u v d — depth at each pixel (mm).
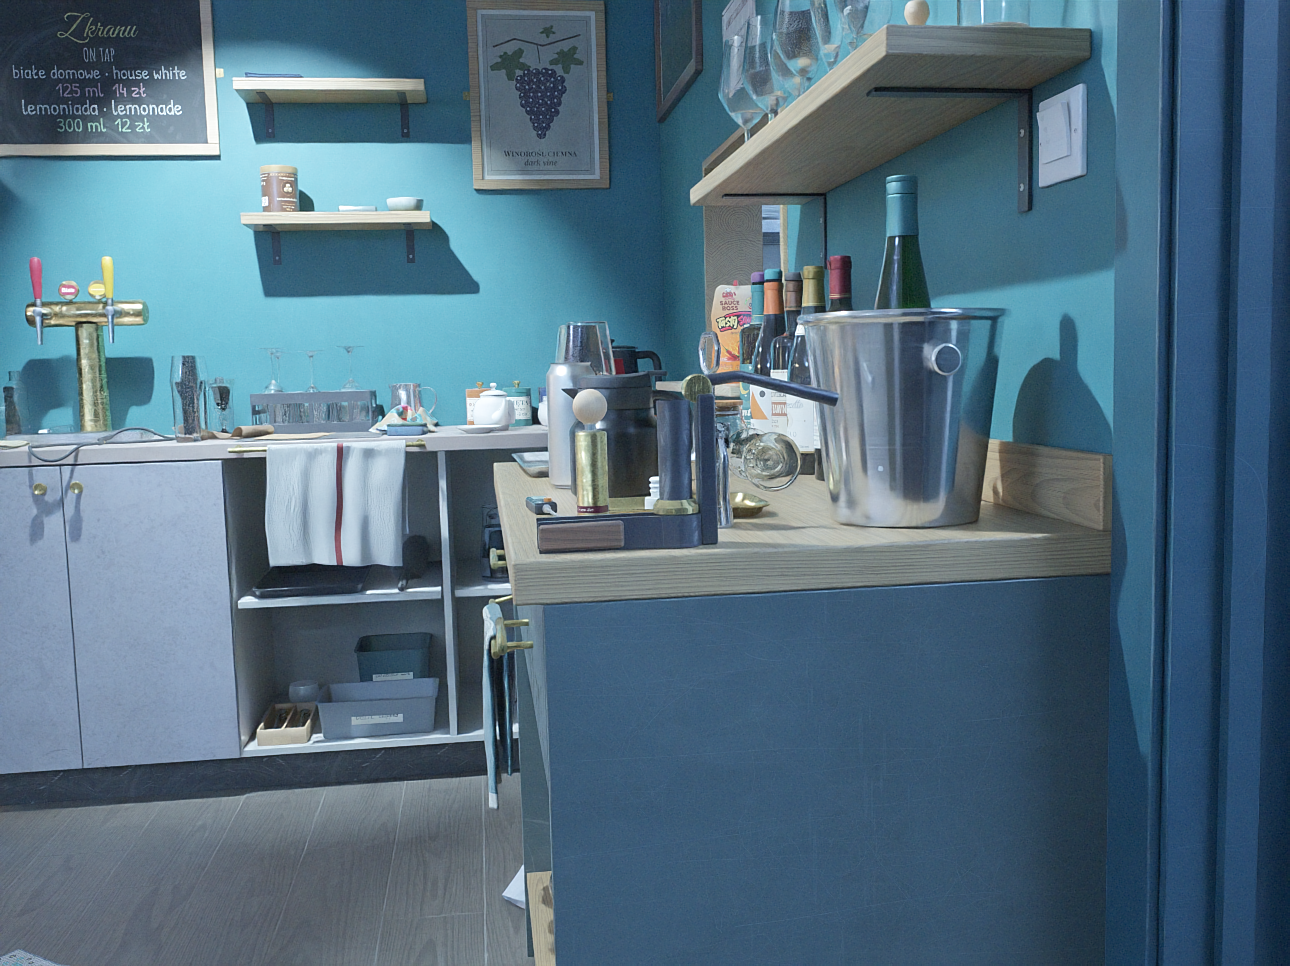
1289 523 1002
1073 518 1124
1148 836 1021
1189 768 1010
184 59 3313
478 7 3403
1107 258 1072
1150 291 984
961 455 1120
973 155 1348
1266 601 1005
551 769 1021
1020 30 1071
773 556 1032
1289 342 986
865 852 1071
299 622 3501
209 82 3317
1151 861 1022
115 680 2914
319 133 3392
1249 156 952
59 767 2914
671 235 3402
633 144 3523
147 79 3304
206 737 2959
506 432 3055
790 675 1045
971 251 1364
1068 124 1111
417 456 3505
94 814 2897
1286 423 992
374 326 3465
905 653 1058
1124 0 1004
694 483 1611
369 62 3393
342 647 3527
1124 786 1055
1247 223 957
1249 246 960
